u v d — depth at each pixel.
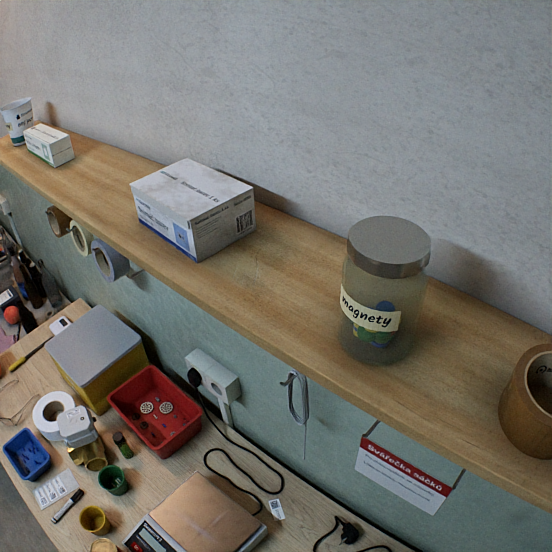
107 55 0.737
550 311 0.425
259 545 0.948
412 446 0.726
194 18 0.549
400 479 0.807
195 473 1.033
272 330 0.465
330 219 0.590
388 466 0.810
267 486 1.079
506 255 0.436
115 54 0.718
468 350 0.429
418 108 0.420
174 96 0.671
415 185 0.474
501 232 0.427
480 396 0.384
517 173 0.381
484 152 0.396
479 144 0.395
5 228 2.491
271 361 0.898
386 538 0.942
